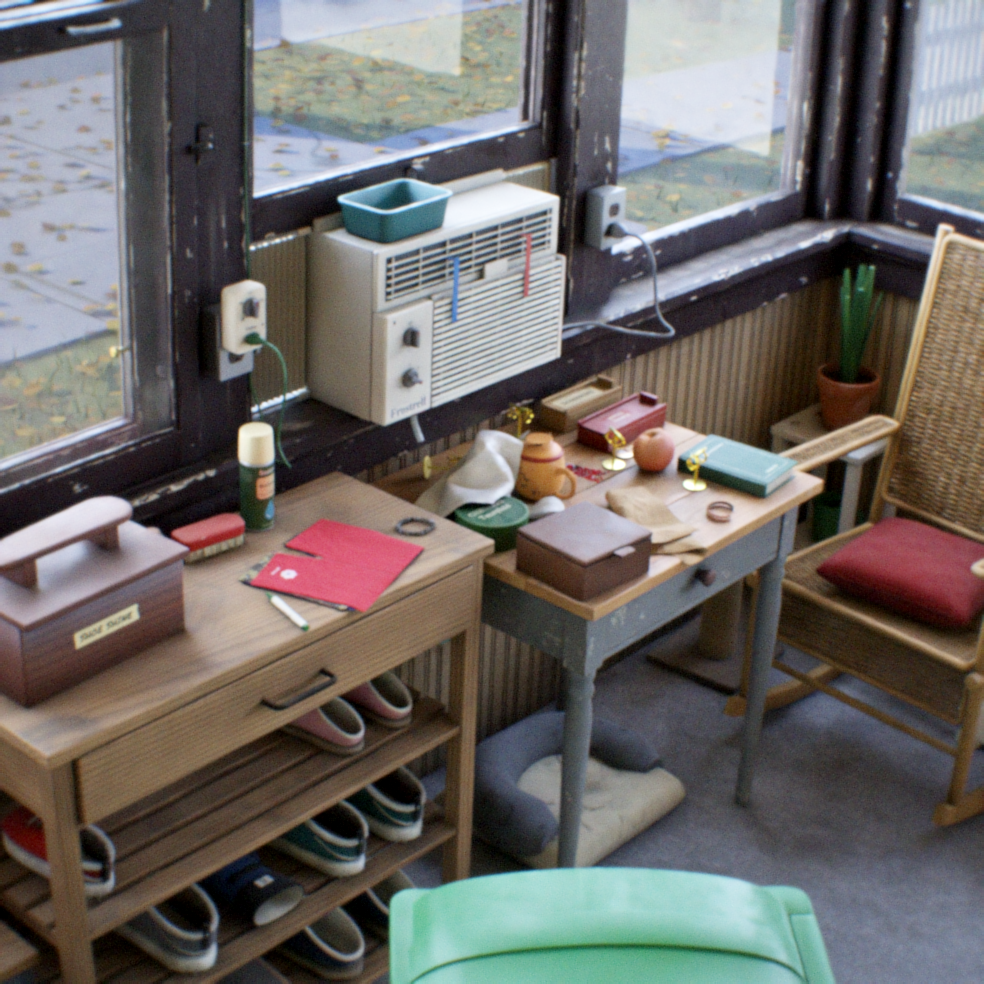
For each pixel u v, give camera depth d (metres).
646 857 3.595
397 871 3.273
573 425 3.604
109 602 2.523
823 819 3.725
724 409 4.254
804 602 3.780
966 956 3.330
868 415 4.456
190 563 2.853
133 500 2.863
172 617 2.638
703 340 4.085
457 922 2.161
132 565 2.548
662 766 3.754
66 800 2.430
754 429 4.390
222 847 2.759
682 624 4.430
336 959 3.100
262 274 3.074
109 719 2.449
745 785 3.740
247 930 3.209
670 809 3.715
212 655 2.610
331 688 2.769
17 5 2.558
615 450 3.454
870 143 4.259
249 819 2.844
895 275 4.309
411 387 3.147
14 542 2.490
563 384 3.700
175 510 2.981
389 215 3.023
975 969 3.296
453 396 3.255
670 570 3.123
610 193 3.562
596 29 3.436
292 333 3.179
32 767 2.463
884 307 4.381
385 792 3.224
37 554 2.471
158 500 2.895
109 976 2.799
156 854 2.733
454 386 3.265
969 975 3.280
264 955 3.189
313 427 3.136
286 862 3.078
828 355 4.538
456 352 3.221
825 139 4.259
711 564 3.296
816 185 4.319
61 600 2.451
